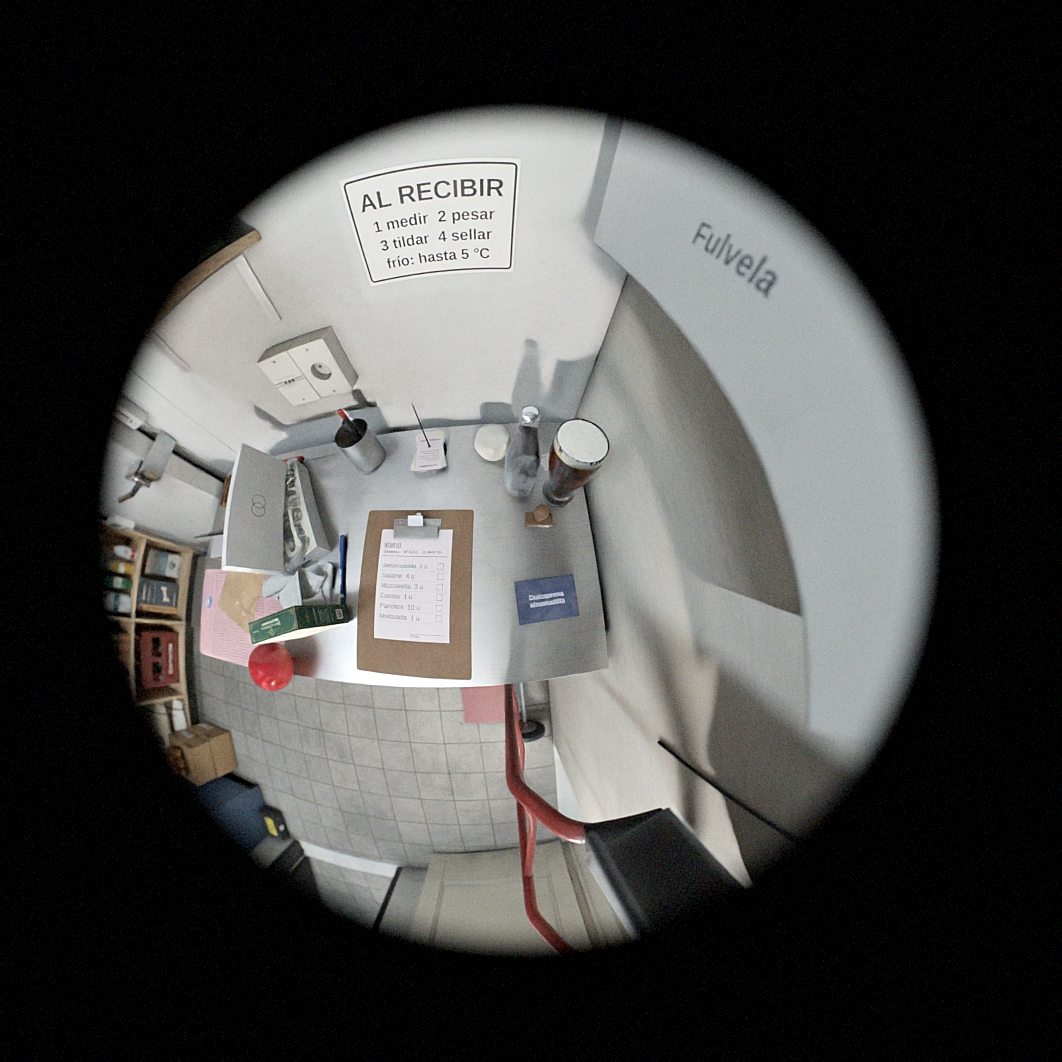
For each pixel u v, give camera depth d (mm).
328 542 436
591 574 460
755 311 52
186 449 343
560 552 468
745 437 153
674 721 237
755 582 153
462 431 535
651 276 100
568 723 771
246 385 289
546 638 420
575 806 944
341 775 880
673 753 222
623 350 314
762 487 143
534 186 134
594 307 302
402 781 927
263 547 320
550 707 1134
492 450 467
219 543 394
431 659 390
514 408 531
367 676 370
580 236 195
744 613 162
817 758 64
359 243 163
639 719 321
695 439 213
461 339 348
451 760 1004
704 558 216
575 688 690
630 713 352
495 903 452
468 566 445
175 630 815
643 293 229
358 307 250
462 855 761
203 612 340
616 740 392
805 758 72
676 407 233
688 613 239
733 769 132
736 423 159
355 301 240
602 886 58
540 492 502
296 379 297
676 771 209
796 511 57
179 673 726
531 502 494
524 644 414
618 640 416
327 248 153
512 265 235
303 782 807
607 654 417
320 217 113
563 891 494
